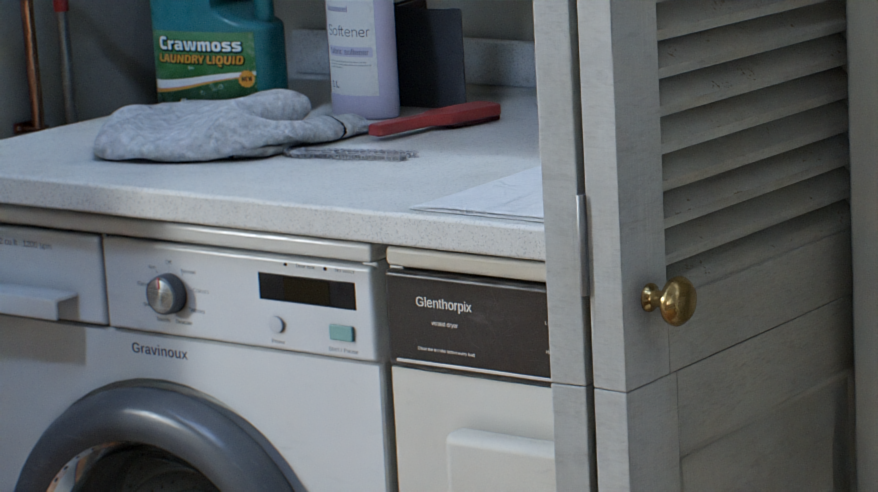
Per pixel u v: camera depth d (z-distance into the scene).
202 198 2.446
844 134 1.833
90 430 2.582
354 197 2.402
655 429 1.619
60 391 2.663
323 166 2.571
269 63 2.870
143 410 2.543
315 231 2.378
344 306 2.424
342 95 2.857
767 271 1.724
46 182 2.554
